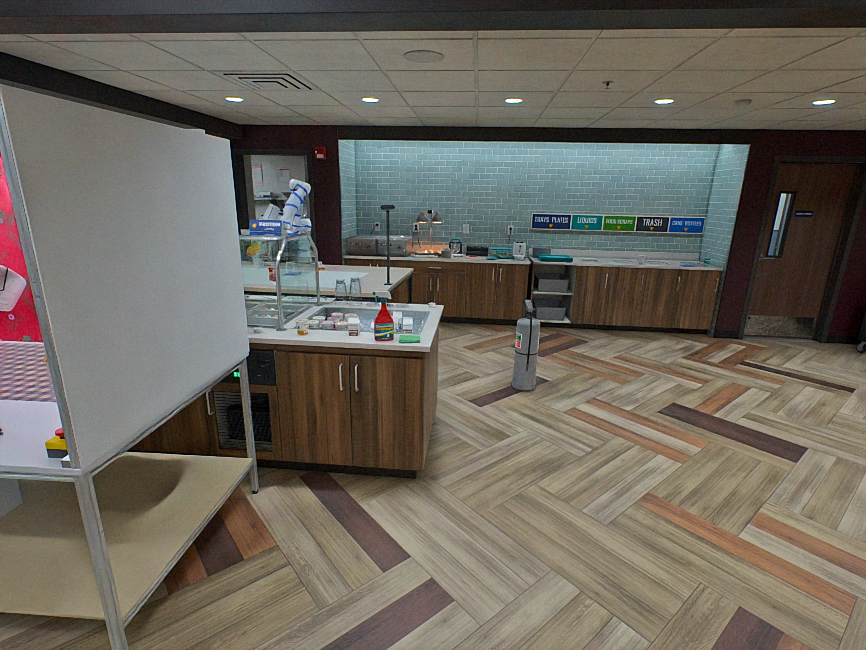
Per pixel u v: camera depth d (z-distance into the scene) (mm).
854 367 4735
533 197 6106
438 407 3623
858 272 5312
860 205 5111
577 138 5223
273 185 10301
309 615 1809
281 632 1736
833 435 3322
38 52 2778
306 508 2424
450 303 5929
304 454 2643
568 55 2604
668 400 3846
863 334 5121
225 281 2077
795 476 2809
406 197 6260
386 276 4104
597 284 5687
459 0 1623
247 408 2386
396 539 2220
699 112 4160
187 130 1754
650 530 2319
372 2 1650
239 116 4947
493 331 5725
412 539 2222
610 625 1795
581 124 4962
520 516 2400
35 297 1185
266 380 2538
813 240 5373
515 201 6141
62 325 1236
